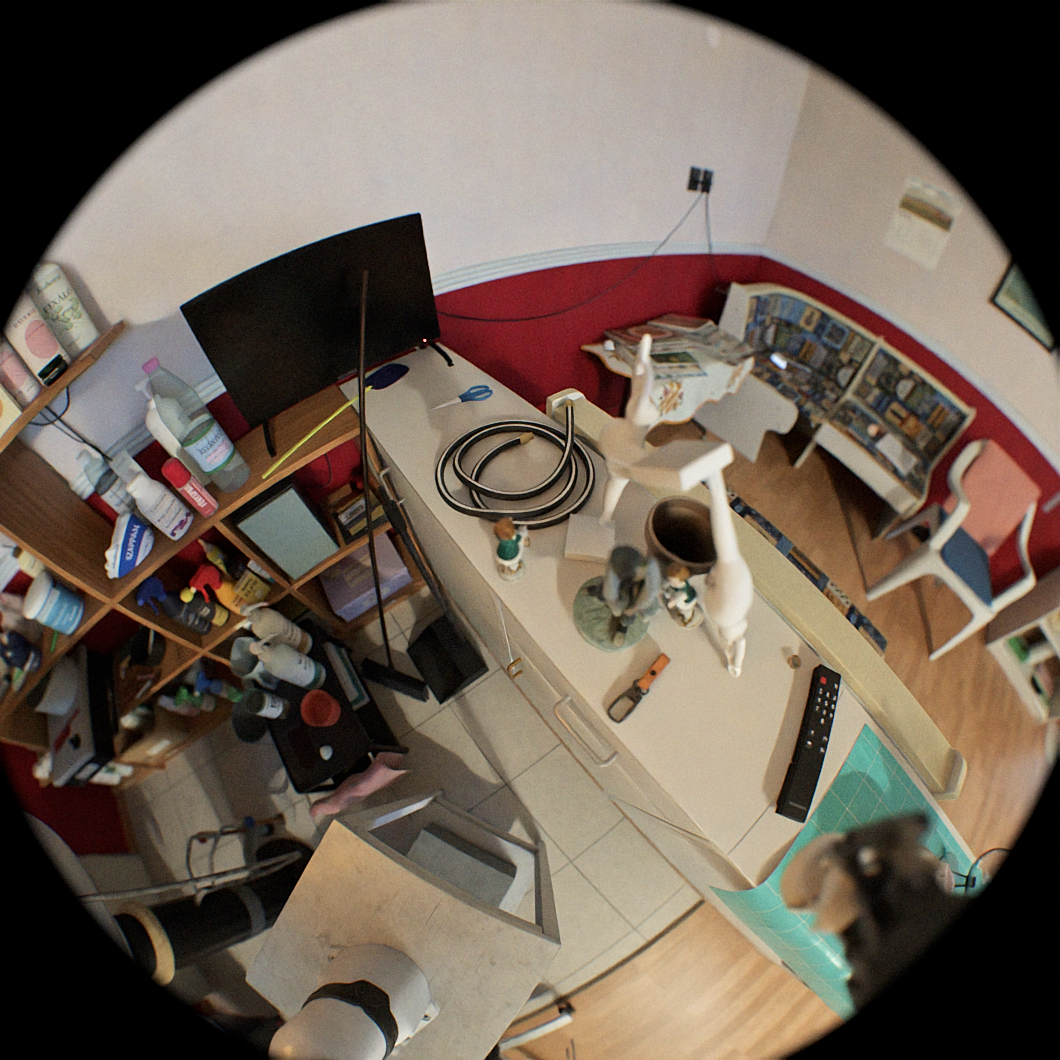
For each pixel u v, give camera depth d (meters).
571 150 0.645
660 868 0.832
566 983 0.630
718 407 1.741
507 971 0.298
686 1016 0.510
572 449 0.609
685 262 1.244
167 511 0.513
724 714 0.396
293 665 0.750
